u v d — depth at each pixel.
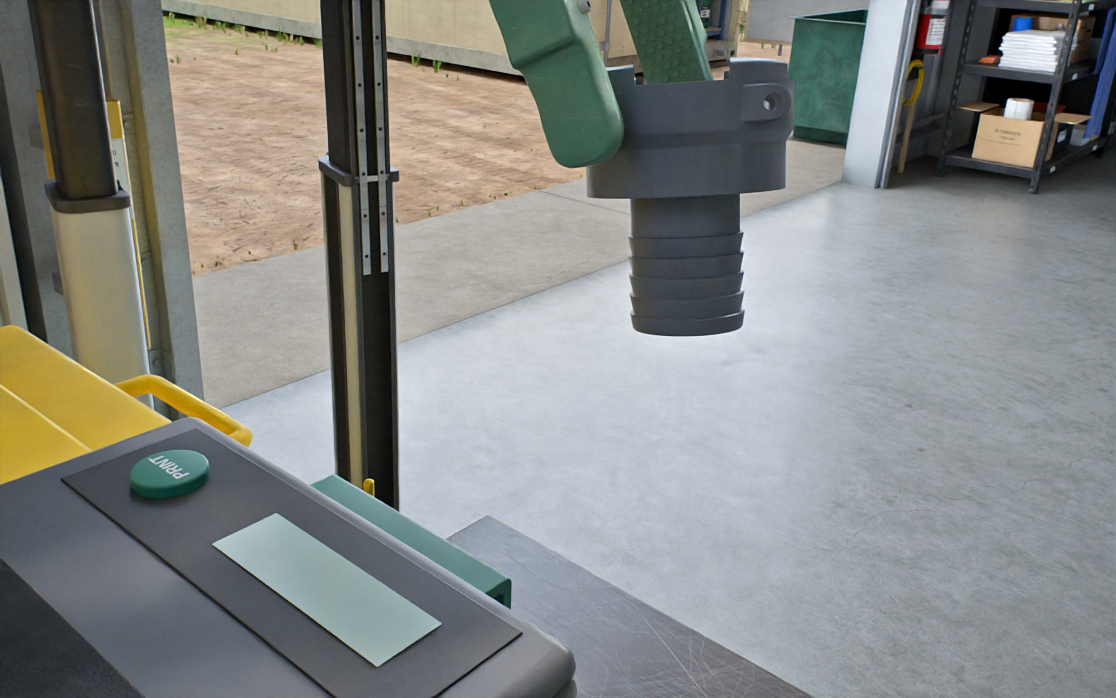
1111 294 3.745
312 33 9.390
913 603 2.010
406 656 0.255
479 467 2.421
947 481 2.451
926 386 2.947
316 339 3.104
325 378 2.850
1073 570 2.136
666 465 2.463
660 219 0.344
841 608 1.985
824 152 5.877
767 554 2.139
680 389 2.863
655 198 0.344
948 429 2.703
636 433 2.609
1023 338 3.318
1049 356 3.187
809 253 4.087
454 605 0.274
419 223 4.292
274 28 9.759
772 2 8.830
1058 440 2.670
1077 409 2.845
